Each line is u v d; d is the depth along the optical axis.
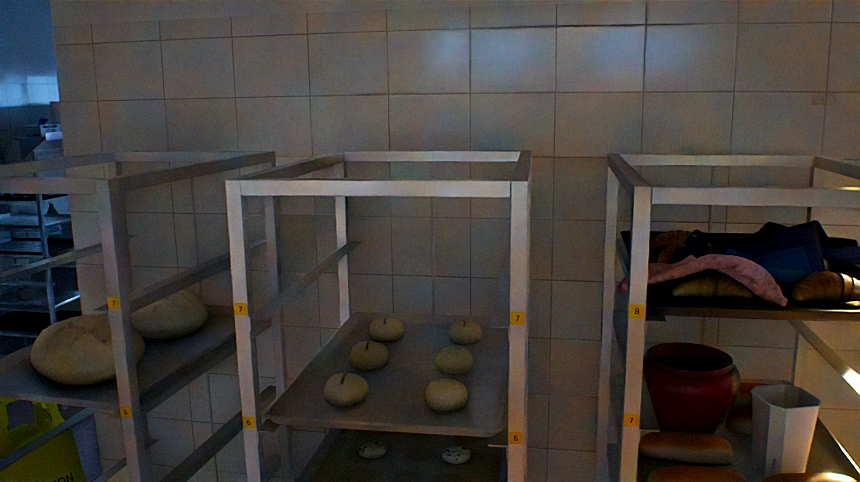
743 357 1.687
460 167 1.722
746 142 1.592
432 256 1.699
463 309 1.791
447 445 1.508
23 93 4.626
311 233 1.825
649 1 1.571
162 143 1.851
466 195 1.036
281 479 1.986
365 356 1.406
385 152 1.649
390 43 1.694
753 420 1.241
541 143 1.676
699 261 1.086
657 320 1.020
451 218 1.751
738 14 1.543
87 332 1.368
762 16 1.535
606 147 1.651
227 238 1.870
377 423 1.139
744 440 1.360
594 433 1.793
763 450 1.215
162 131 1.845
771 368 1.680
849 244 1.320
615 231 1.593
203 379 1.968
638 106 1.620
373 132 1.744
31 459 2.077
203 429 2.001
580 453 1.810
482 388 1.323
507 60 1.653
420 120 1.717
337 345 1.557
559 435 1.810
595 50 1.613
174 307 1.593
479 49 1.659
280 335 1.783
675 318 1.699
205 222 1.873
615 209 1.584
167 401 2.004
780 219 1.611
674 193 0.977
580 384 1.774
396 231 1.783
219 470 2.018
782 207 1.605
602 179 1.667
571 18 1.609
